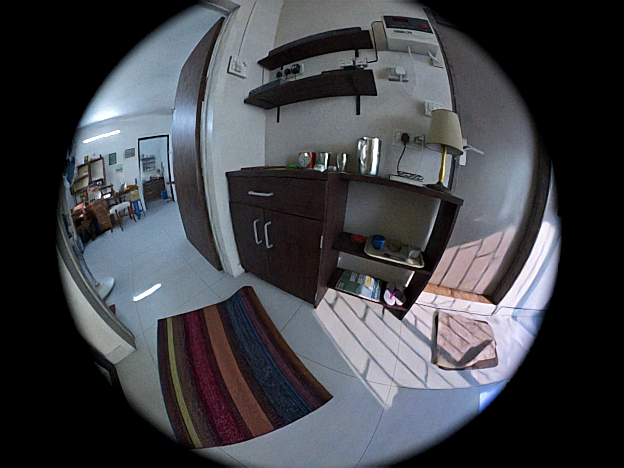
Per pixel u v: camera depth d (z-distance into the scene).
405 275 0.756
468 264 0.577
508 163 0.241
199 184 0.704
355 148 0.661
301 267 0.662
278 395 0.309
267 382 0.358
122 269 0.655
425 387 0.246
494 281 0.448
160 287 0.685
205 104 0.485
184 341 0.426
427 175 0.531
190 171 0.714
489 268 0.474
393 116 0.500
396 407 0.212
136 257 0.878
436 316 0.591
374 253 0.639
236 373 0.373
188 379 0.260
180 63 0.675
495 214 0.396
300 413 0.239
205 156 0.624
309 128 0.727
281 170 0.527
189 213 0.961
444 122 0.295
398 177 0.443
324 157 0.676
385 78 0.416
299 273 0.684
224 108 0.546
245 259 0.898
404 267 0.552
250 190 0.648
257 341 0.516
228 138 0.654
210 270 0.975
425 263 0.551
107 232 1.168
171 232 1.481
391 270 0.794
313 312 0.743
